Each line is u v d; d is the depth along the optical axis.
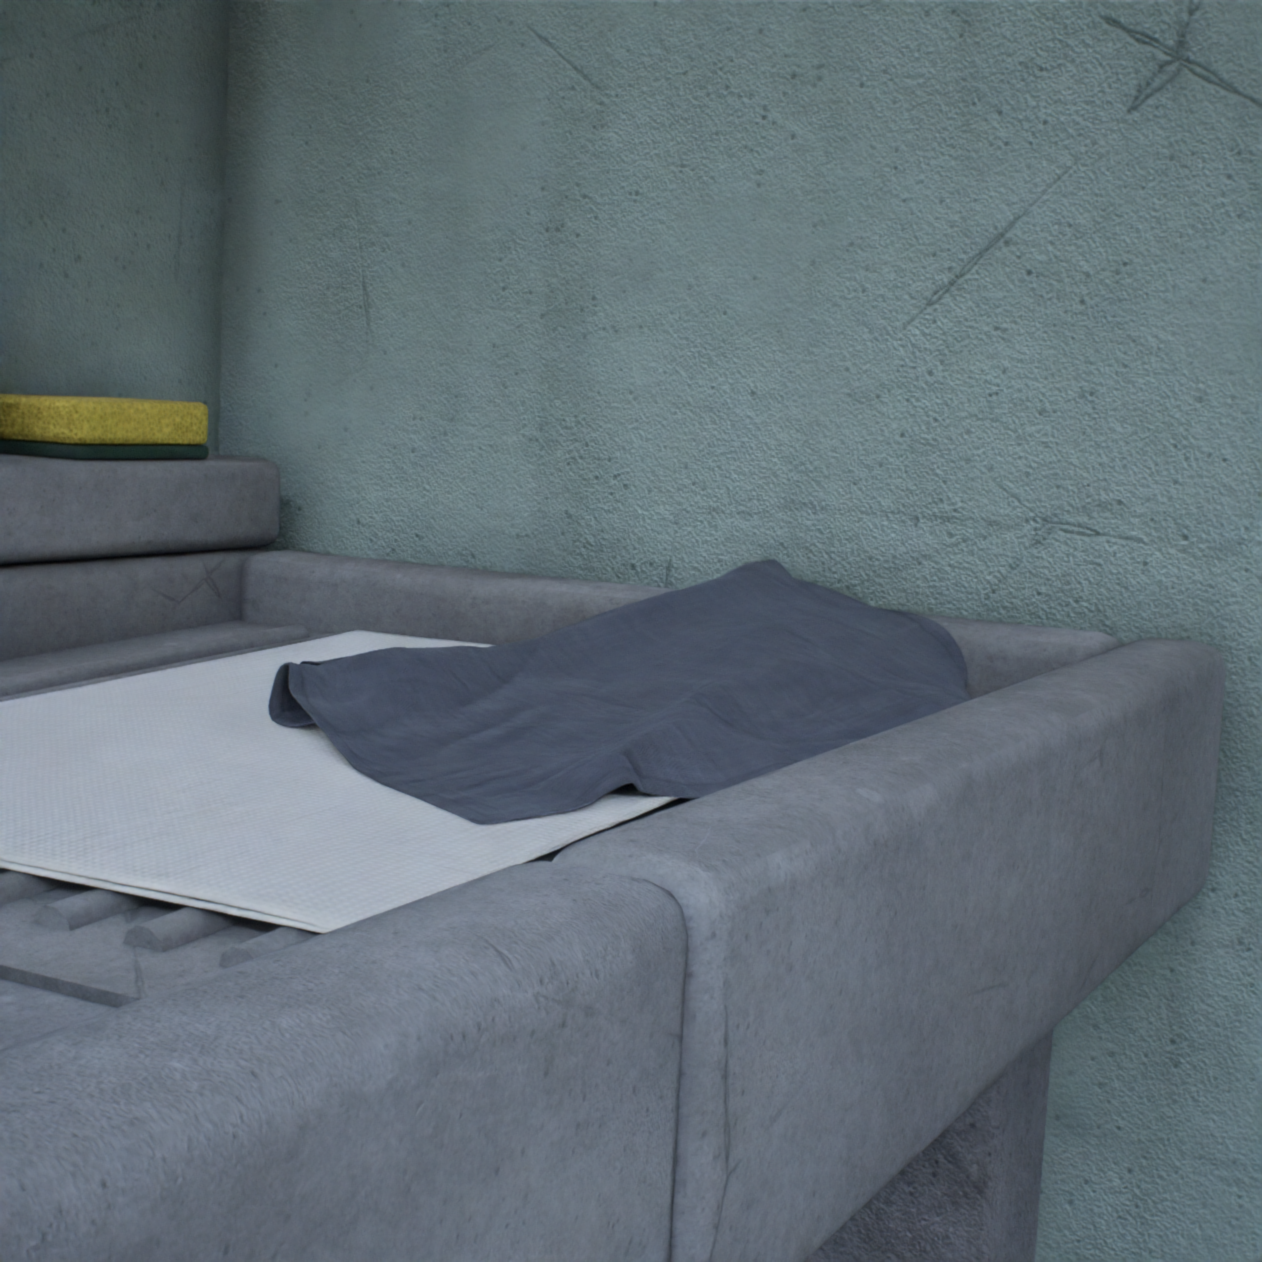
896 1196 0.856
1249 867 0.900
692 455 1.017
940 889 0.529
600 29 1.021
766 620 0.878
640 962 0.371
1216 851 0.907
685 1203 0.409
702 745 0.697
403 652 0.784
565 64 1.032
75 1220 0.241
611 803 0.650
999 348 0.935
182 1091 0.266
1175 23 0.884
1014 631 0.875
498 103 1.053
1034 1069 0.871
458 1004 0.319
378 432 1.108
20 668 0.905
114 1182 0.247
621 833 0.428
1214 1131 0.918
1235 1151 0.914
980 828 0.556
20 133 1.002
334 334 1.117
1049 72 0.913
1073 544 0.926
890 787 0.504
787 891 0.433
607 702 0.789
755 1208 0.435
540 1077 0.341
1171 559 0.905
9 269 1.004
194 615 1.045
